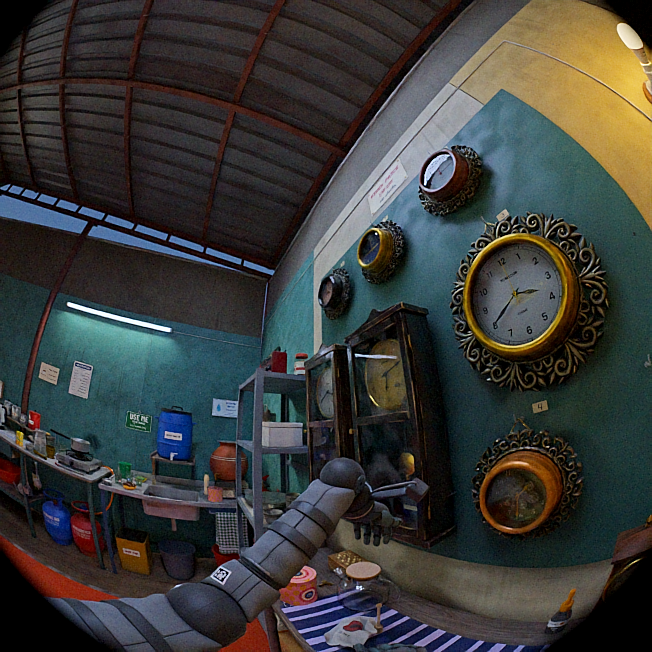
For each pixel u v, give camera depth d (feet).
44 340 4.042
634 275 0.590
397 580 1.293
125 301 6.176
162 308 6.766
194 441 5.531
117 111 3.985
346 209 4.126
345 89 4.302
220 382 6.693
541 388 1.042
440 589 0.923
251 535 4.817
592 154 0.786
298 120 5.083
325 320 3.856
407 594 1.045
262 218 7.828
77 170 5.162
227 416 6.286
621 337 0.642
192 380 6.295
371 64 3.679
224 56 3.412
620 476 0.371
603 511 0.347
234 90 4.213
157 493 3.903
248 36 3.062
